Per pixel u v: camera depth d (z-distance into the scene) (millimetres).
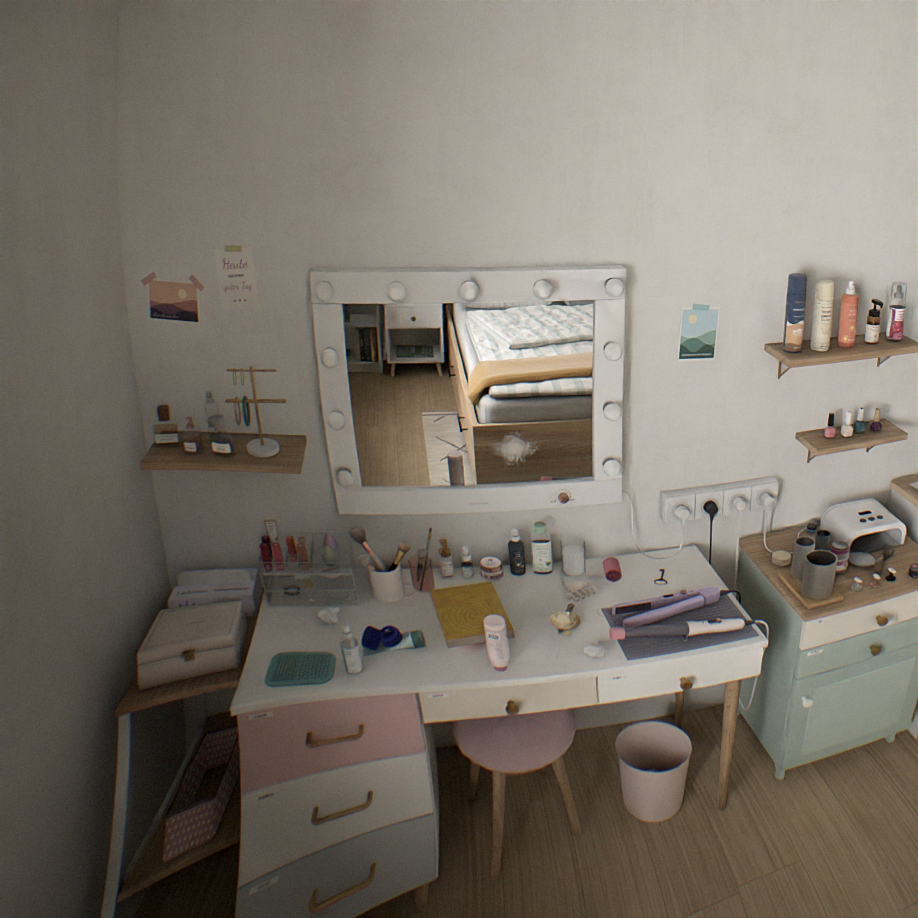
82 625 1191
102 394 1303
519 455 1862
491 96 1773
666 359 2013
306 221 1642
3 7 982
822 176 2113
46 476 1087
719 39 1959
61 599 1131
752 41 1992
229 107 1539
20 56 1024
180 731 1589
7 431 995
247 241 1590
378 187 1699
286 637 1401
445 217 1766
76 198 1224
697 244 2005
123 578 1333
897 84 2167
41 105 1088
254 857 1256
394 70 1681
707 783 1865
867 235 2189
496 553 1901
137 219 1472
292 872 1288
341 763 1299
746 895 1527
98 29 1297
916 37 2173
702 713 2194
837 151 2121
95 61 1293
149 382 1512
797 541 1933
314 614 1503
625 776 1711
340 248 1680
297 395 1668
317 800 1288
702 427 2076
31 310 1057
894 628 1885
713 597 1794
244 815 1237
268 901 1278
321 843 1303
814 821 1731
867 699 1898
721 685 2235
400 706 1336
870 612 1839
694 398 2056
